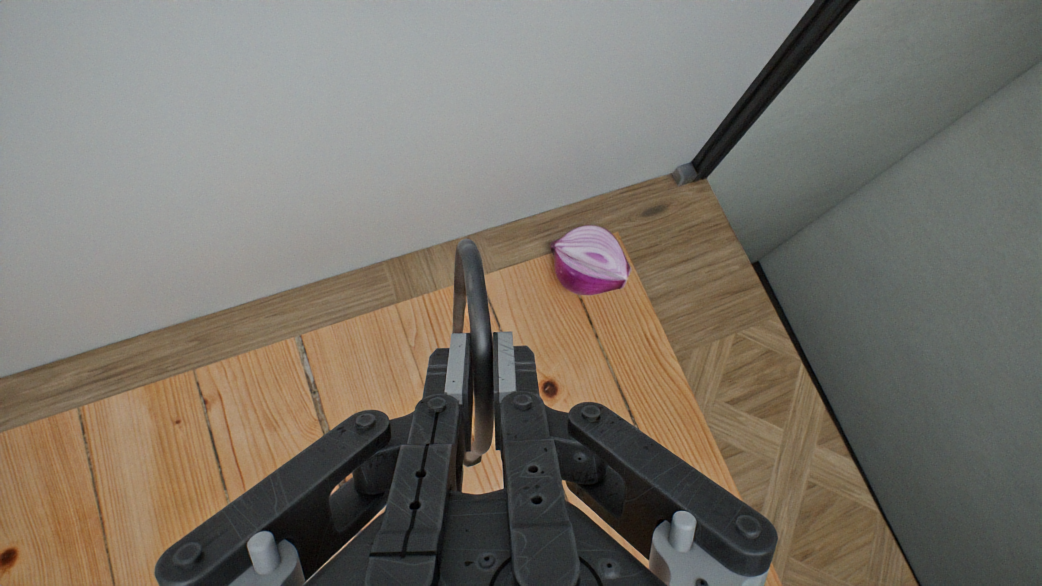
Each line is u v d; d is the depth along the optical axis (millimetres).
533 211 609
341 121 353
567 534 109
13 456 477
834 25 439
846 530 564
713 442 568
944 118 984
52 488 474
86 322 464
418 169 440
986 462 1178
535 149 482
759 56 481
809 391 603
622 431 146
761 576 118
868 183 1241
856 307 1379
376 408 531
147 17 242
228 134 326
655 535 127
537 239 610
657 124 528
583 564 112
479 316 188
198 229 402
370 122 365
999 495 1173
